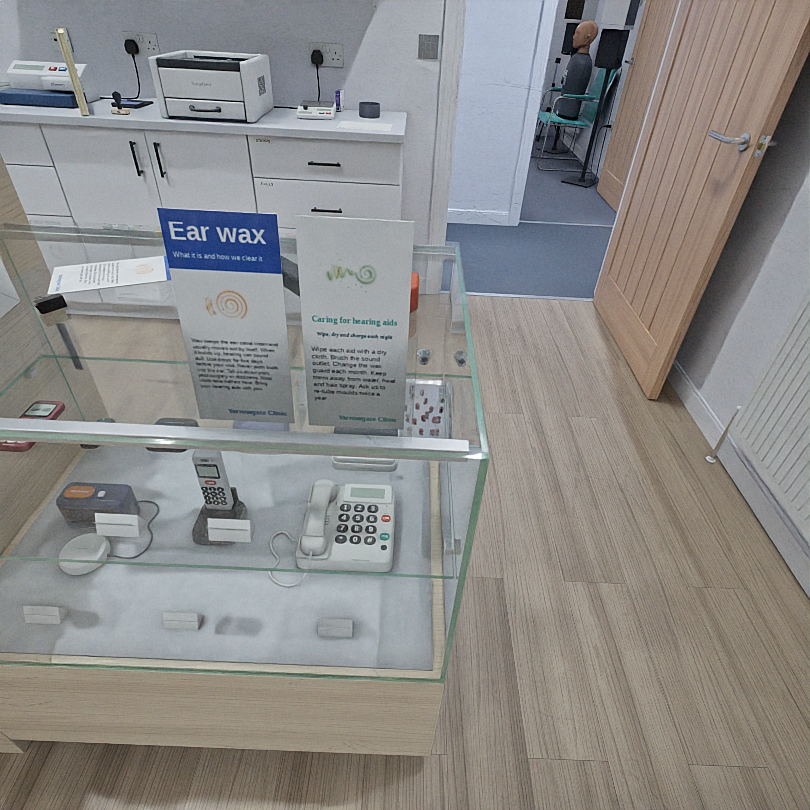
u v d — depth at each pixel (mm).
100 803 1042
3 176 968
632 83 4045
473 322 2679
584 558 1560
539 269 3258
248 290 460
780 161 1711
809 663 1336
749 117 1621
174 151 2029
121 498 1018
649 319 2238
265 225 430
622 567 1541
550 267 3291
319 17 2151
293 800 1060
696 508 1739
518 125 3467
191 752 1118
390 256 441
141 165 2064
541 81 3298
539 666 1298
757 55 1608
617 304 2571
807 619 1435
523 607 1424
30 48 2239
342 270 448
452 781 1098
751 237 1838
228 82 1897
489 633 1360
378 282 453
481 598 1439
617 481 1821
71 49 2230
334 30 2178
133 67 2275
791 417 1500
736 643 1370
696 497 1778
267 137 1991
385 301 462
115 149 2029
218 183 2100
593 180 4891
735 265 1921
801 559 1522
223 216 426
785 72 1472
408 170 2517
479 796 1080
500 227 3837
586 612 1420
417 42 2198
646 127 2343
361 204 2141
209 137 1995
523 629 1373
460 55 2259
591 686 1266
